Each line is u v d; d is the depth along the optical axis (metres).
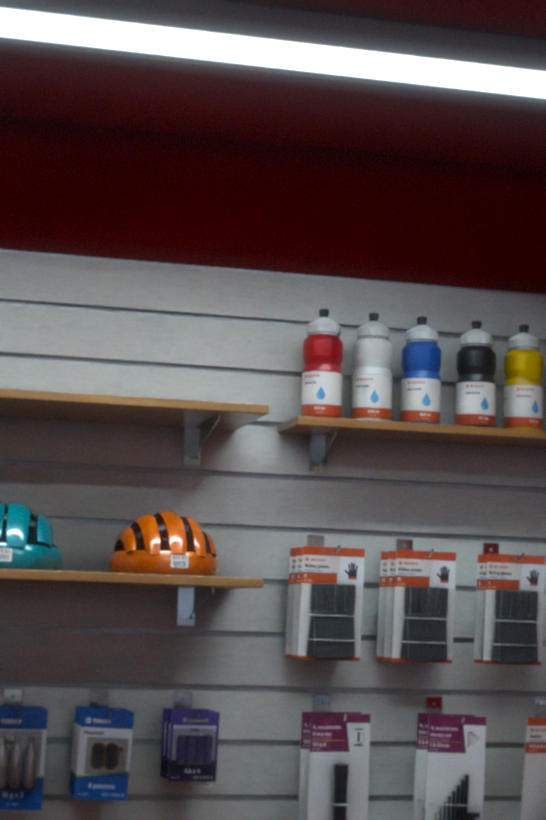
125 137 2.938
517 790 2.951
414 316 3.013
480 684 2.958
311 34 2.320
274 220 2.988
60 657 2.779
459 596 2.968
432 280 3.050
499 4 2.279
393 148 2.996
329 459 2.939
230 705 2.841
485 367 2.916
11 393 2.544
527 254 3.104
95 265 2.877
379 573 2.936
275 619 2.879
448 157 3.044
